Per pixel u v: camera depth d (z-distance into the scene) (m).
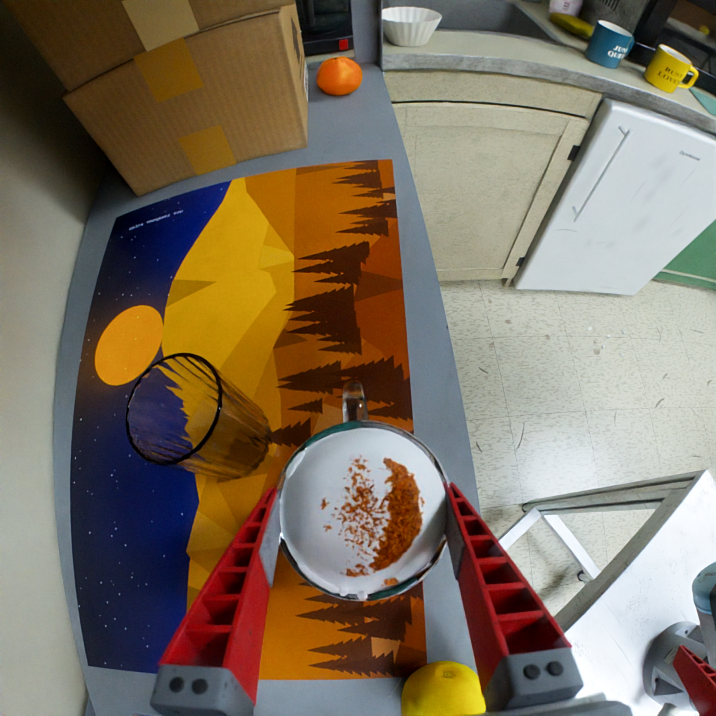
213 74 0.158
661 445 1.261
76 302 0.276
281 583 0.282
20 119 0.116
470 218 0.843
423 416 0.284
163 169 0.251
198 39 0.115
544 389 1.251
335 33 0.292
